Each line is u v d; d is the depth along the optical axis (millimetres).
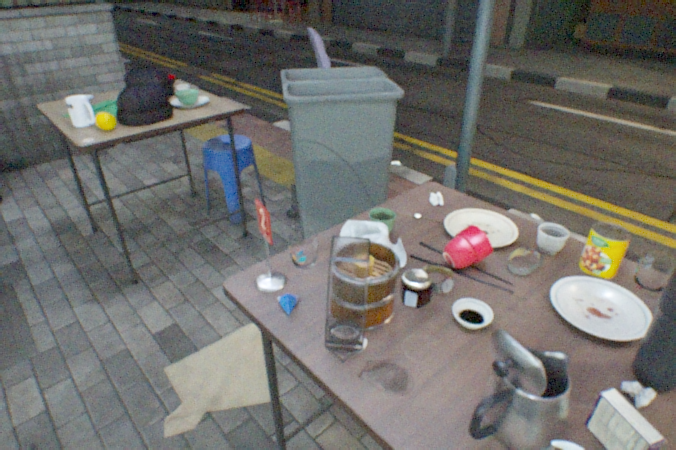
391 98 1799
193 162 3380
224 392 1559
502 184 3008
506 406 583
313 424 1453
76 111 1791
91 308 1949
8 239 2445
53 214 2692
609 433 594
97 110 2028
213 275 2153
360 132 1875
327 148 1900
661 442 539
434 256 1010
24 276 2154
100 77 3428
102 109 2051
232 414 1488
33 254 2317
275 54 7357
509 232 1069
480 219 1138
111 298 2008
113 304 1976
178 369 1648
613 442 589
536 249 962
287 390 1572
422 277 854
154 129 1807
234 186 2467
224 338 1788
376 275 817
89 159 3451
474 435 577
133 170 3259
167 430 1431
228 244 2391
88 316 1904
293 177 3136
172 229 2533
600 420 606
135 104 1795
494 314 842
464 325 814
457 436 625
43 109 2072
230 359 1667
